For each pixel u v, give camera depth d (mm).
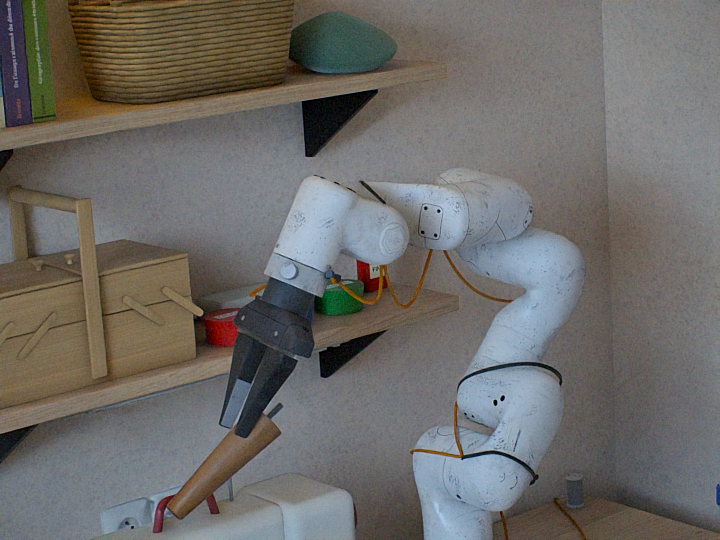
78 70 2394
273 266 2117
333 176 2700
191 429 2591
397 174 2781
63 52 2376
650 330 3078
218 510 2275
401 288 2674
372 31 2486
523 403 2348
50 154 2384
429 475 2408
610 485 3200
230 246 2594
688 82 2910
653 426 3113
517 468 2345
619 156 3059
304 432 2728
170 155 2507
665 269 3025
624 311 3117
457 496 2379
